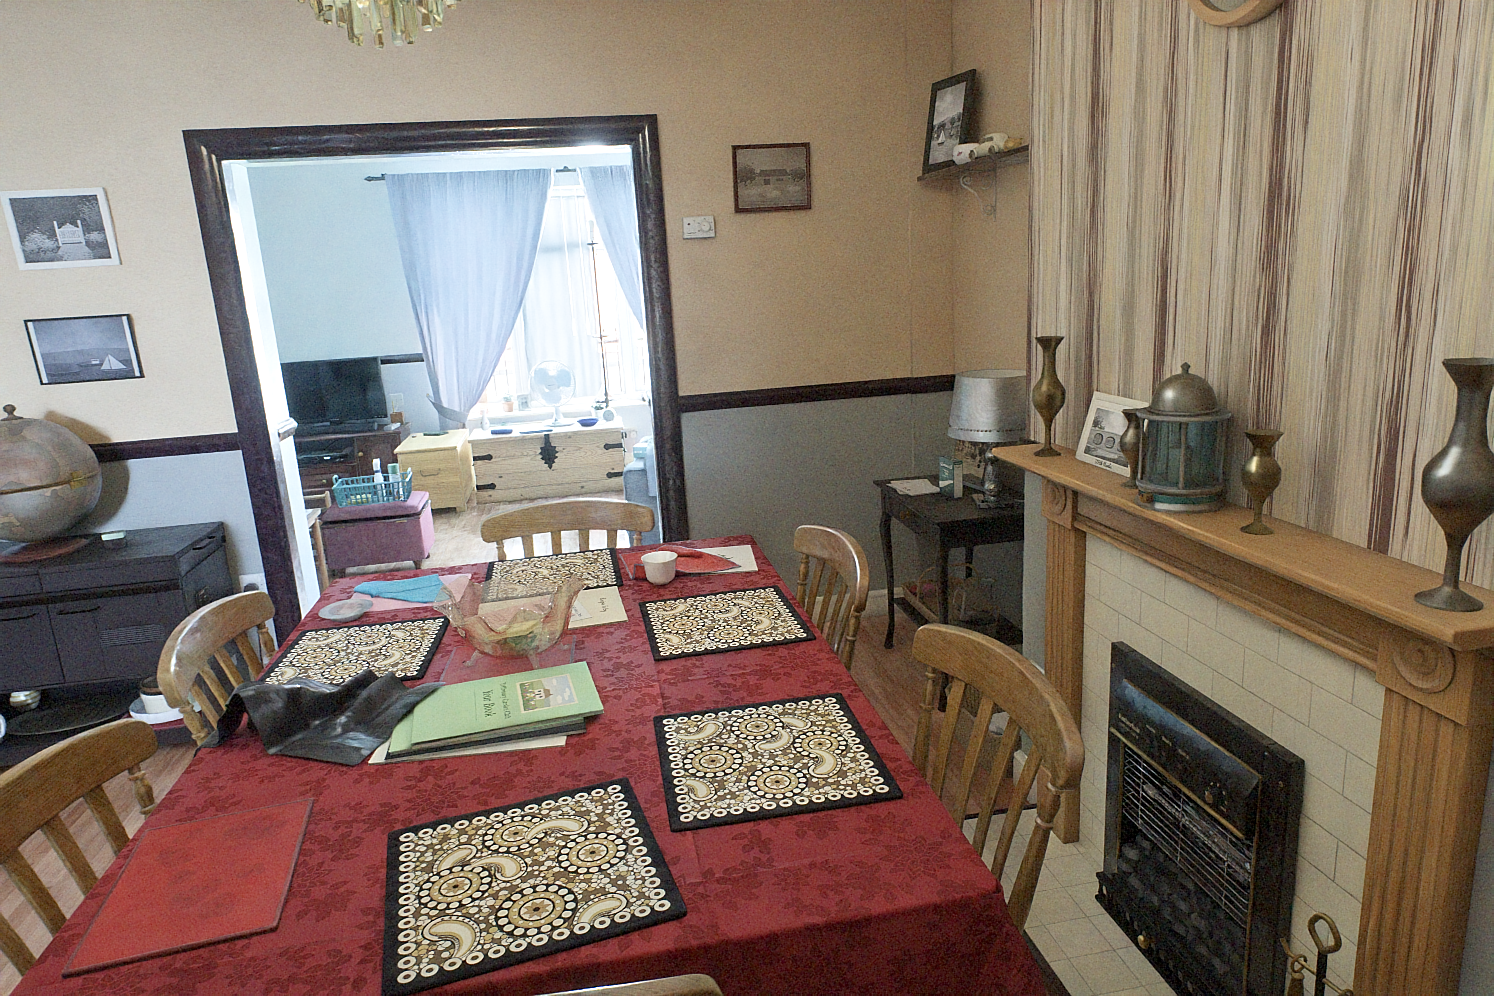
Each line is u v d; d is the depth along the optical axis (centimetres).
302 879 115.0
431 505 607.2
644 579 220.2
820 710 149.6
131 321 315.5
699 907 105.5
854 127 345.9
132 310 316.2
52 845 128.3
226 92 307.2
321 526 467.0
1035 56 213.1
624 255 673.5
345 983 97.2
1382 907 133.4
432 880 112.6
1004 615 347.2
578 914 105.0
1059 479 190.5
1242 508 158.8
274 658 185.8
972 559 353.7
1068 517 208.1
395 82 315.5
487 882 111.6
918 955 104.8
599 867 113.2
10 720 313.4
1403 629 123.2
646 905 105.8
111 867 119.8
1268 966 158.8
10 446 283.6
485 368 672.1
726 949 100.6
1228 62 153.0
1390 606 114.0
